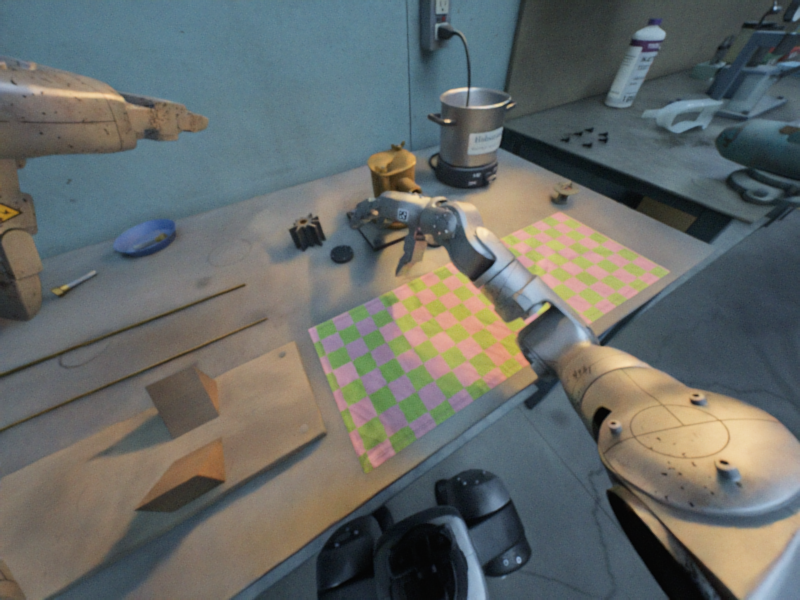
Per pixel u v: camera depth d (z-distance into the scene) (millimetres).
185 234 608
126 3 433
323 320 432
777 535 88
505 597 813
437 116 614
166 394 309
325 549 410
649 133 820
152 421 325
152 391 305
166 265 540
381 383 358
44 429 339
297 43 565
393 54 665
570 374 223
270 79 579
